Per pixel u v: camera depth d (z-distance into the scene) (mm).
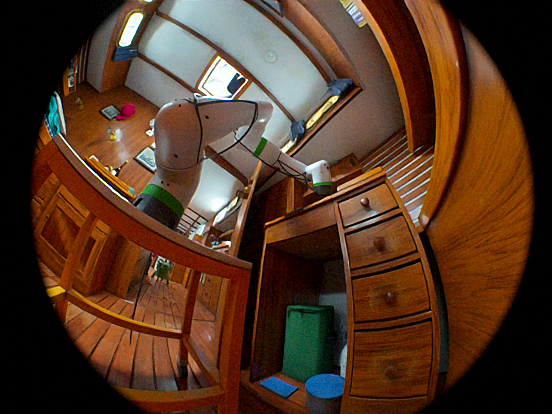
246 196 784
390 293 163
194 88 887
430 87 225
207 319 747
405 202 579
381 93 563
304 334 334
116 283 306
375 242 247
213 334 511
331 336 325
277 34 544
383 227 270
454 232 77
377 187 335
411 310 120
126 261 443
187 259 153
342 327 344
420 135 472
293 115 1171
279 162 645
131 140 658
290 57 722
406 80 279
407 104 369
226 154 1616
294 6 224
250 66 795
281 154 654
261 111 403
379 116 704
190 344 166
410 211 537
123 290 328
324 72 774
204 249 182
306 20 317
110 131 398
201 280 1539
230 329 146
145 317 304
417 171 546
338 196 423
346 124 821
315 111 1098
